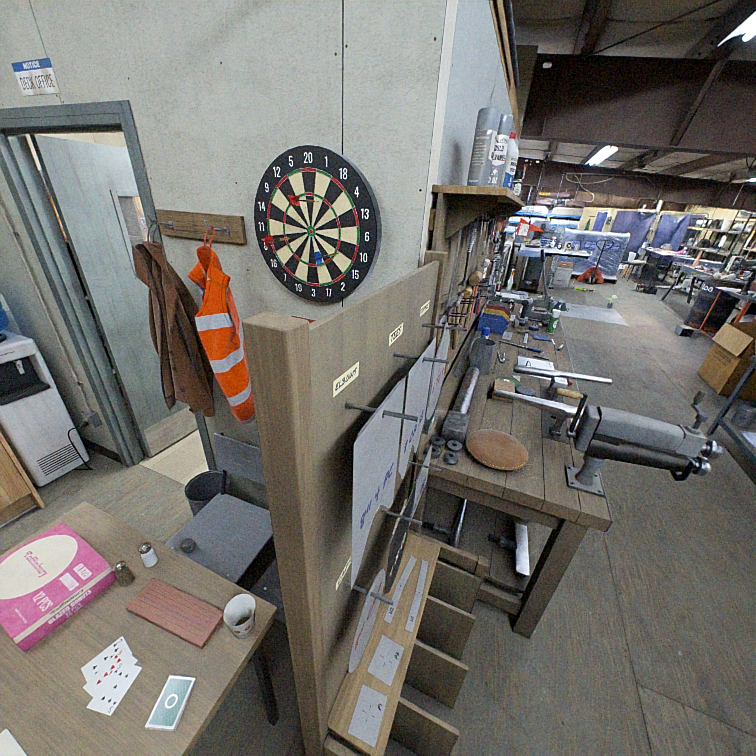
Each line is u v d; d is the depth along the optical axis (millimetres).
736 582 1880
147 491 2230
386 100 844
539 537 2073
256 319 350
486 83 1282
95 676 807
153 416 2434
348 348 498
